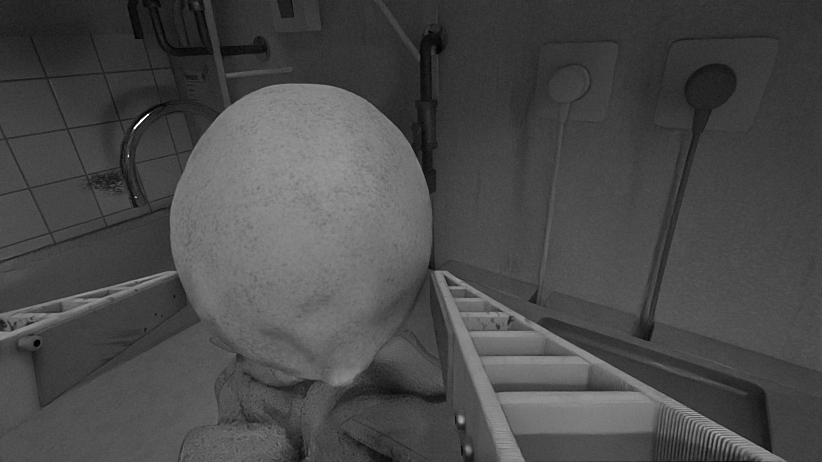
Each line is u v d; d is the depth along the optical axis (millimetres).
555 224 553
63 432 404
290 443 318
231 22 791
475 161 589
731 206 428
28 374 71
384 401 399
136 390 449
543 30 471
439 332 89
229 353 497
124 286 103
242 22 772
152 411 422
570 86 439
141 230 979
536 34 477
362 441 333
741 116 388
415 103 570
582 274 557
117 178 939
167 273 116
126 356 1002
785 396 407
